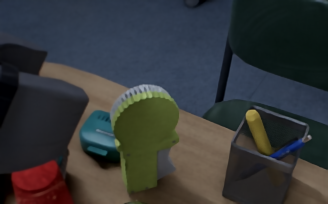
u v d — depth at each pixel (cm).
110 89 69.0
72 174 57.1
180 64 196.5
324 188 61.9
